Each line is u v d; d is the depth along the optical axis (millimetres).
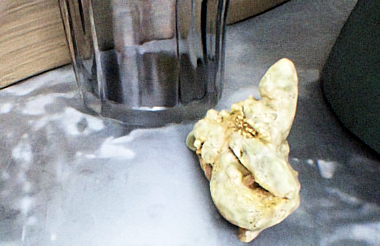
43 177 128
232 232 95
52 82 179
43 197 121
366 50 97
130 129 136
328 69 122
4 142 150
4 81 184
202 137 104
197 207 104
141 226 104
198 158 118
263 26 185
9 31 158
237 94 140
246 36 181
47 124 151
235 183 86
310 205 93
